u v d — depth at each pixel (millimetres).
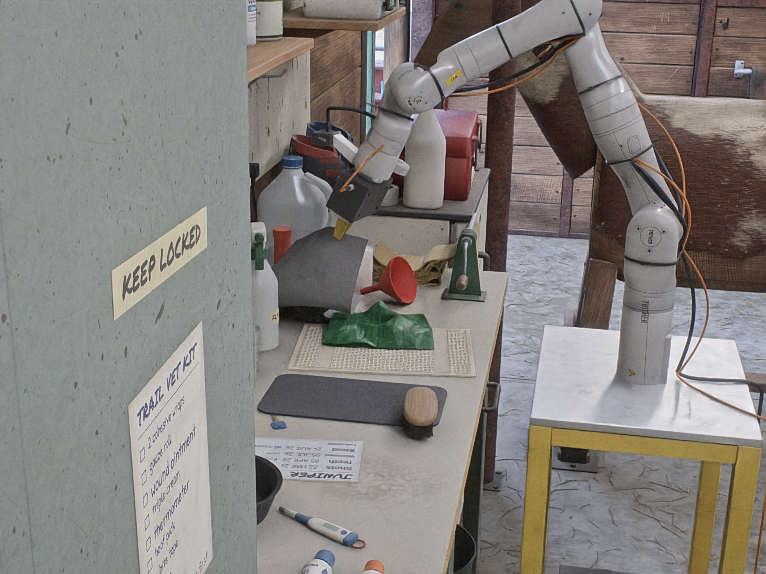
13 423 544
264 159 2686
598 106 1986
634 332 2068
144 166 685
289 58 2015
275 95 2743
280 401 1862
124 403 681
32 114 539
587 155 3499
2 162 514
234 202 875
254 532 1009
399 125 2013
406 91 1959
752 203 3362
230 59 839
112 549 679
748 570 3037
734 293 5183
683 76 5620
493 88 3063
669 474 3537
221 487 897
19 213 533
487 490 3420
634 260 2027
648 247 2008
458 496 1585
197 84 770
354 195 2049
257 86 2582
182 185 755
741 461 1909
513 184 5940
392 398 1881
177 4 721
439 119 2859
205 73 785
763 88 5368
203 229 804
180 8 727
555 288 5205
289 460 1673
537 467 1984
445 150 2605
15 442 548
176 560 798
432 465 1670
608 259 3522
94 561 653
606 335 2327
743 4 5375
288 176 2379
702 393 2061
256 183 2710
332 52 3440
